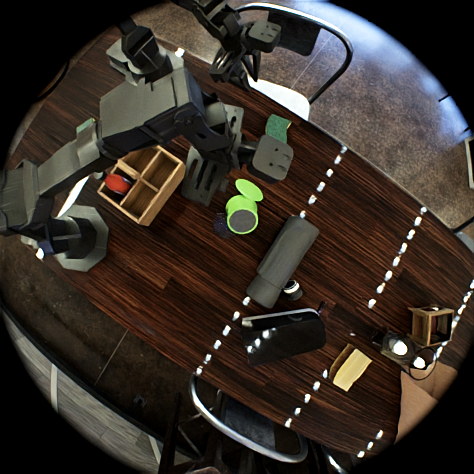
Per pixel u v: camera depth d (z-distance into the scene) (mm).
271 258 599
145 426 1319
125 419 1315
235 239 667
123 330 1544
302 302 665
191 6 305
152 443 1382
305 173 676
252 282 611
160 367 1542
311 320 556
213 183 301
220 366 655
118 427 1343
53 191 266
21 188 275
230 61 388
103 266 657
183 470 837
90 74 673
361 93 1627
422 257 676
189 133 220
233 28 345
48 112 667
